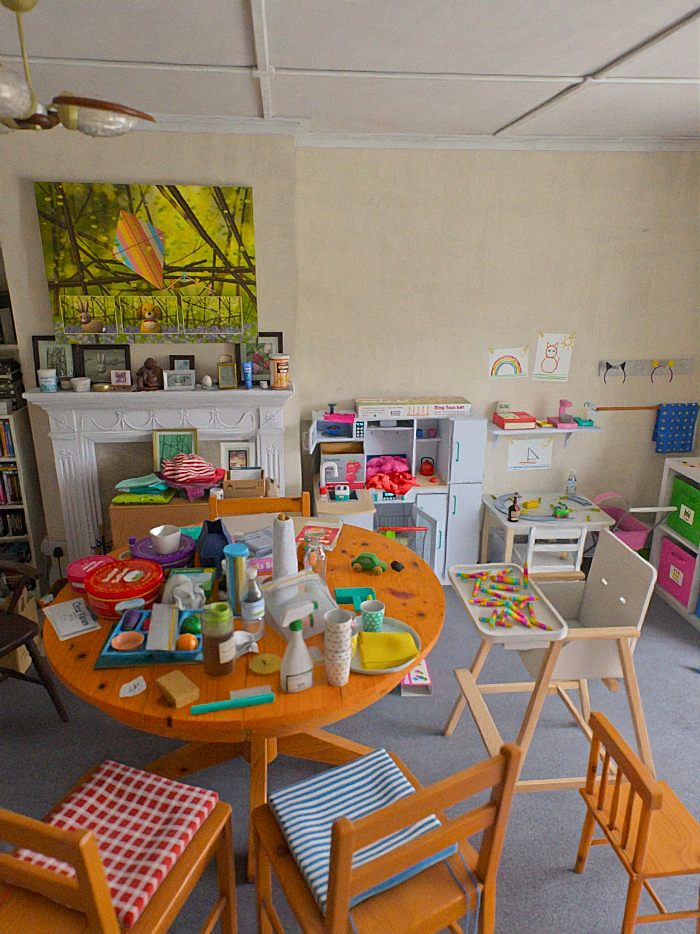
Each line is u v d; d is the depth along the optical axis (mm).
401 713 2656
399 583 2147
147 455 3272
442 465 3595
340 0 1563
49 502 3317
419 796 1224
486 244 3422
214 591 2091
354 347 3522
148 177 2898
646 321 3641
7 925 1377
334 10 1624
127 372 3020
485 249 3430
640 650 3100
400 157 3250
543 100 2528
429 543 3592
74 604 2007
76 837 1120
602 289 3559
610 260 3515
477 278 3473
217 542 2135
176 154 2881
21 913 1400
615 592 2094
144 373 3028
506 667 2959
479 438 3426
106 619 1923
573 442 3827
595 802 1865
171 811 1614
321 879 1433
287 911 1864
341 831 1131
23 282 2982
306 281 3389
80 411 3127
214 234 2954
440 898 1428
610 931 1823
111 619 1920
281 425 3235
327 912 1236
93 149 2844
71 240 2904
